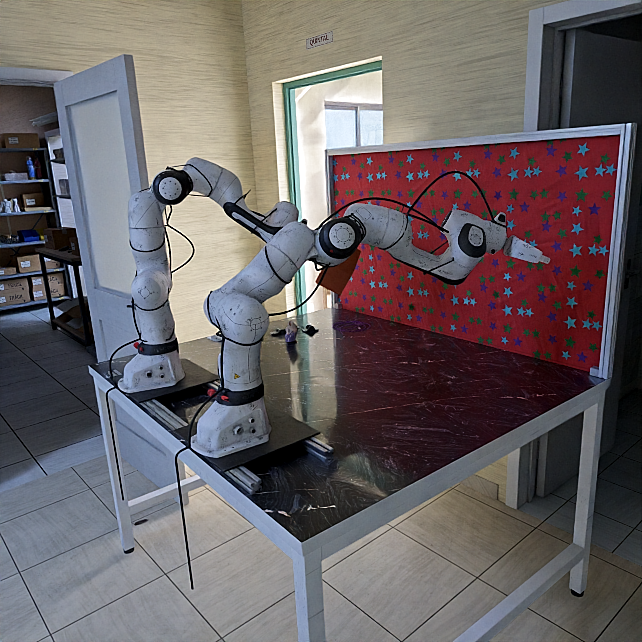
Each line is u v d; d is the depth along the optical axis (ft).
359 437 5.051
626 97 8.160
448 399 5.767
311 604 3.883
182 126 10.798
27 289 23.025
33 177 22.476
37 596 7.287
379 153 8.228
